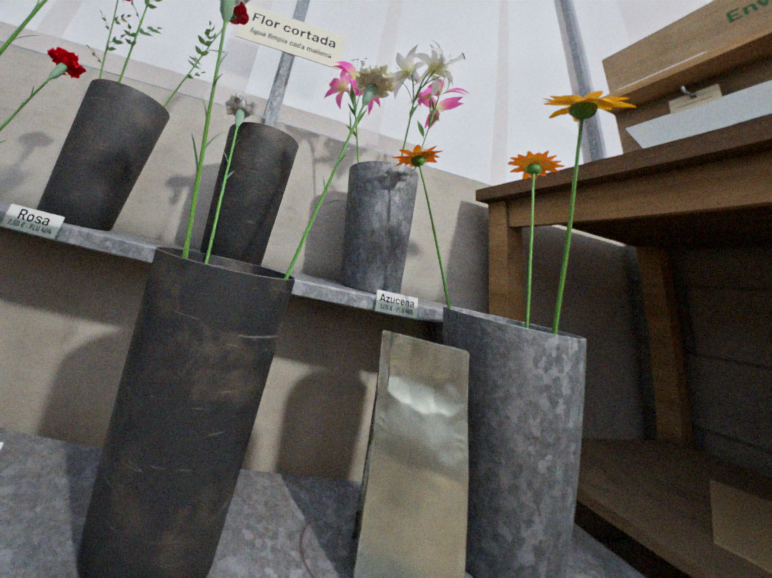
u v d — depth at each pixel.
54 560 0.193
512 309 0.624
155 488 0.191
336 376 0.615
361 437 0.587
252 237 0.484
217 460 0.210
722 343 0.637
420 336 0.679
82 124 0.471
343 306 0.664
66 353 0.528
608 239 0.904
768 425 0.518
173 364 0.214
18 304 0.535
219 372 0.218
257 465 0.536
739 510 0.367
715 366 0.636
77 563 0.192
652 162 0.418
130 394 0.217
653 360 0.720
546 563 0.225
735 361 0.604
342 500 0.323
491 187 0.730
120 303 0.574
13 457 0.273
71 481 0.266
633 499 0.391
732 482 0.453
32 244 0.571
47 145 0.635
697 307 0.704
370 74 0.403
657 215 0.426
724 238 0.621
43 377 0.509
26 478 0.254
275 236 0.681
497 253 0.691
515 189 0.658
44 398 0.499
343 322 0.653
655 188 0.432
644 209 0.439
